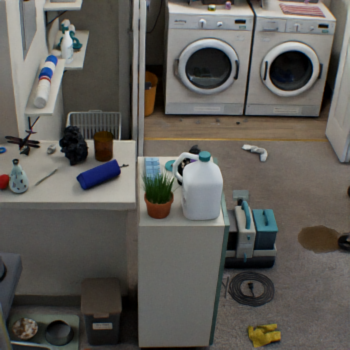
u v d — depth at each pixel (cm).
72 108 403.2
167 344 267.4
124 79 390.1
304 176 391.1
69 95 397.0
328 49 418.4
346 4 433.7
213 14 398.8
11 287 194.5
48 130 331.5
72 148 229.5
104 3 358.6
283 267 320.9
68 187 223.2
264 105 445.6
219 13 398.9
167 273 238.3
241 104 444.3
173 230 224.3
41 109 258.2
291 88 434.7
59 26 366.1
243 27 404.8
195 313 254.6
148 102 437.7
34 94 269.3
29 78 266.5
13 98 233.7
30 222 259.3
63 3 303.3
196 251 231.6
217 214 225.9
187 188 217.8
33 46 274.3
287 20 403.0
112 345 273.9
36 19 279.4
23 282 282.6
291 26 405.9
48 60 285.3
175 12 397.0
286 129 439.0
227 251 313.2
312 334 282.3
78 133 230.3
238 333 282.6
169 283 242.0
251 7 418.6
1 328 177.9
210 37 410.1
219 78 433.0
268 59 417.2
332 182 386.7
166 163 254.3
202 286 244.1
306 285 310.0
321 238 340.9
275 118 451.5
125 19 364.2
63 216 258.0
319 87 437.6
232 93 438.0
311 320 289.8
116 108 405.1
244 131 434.1
